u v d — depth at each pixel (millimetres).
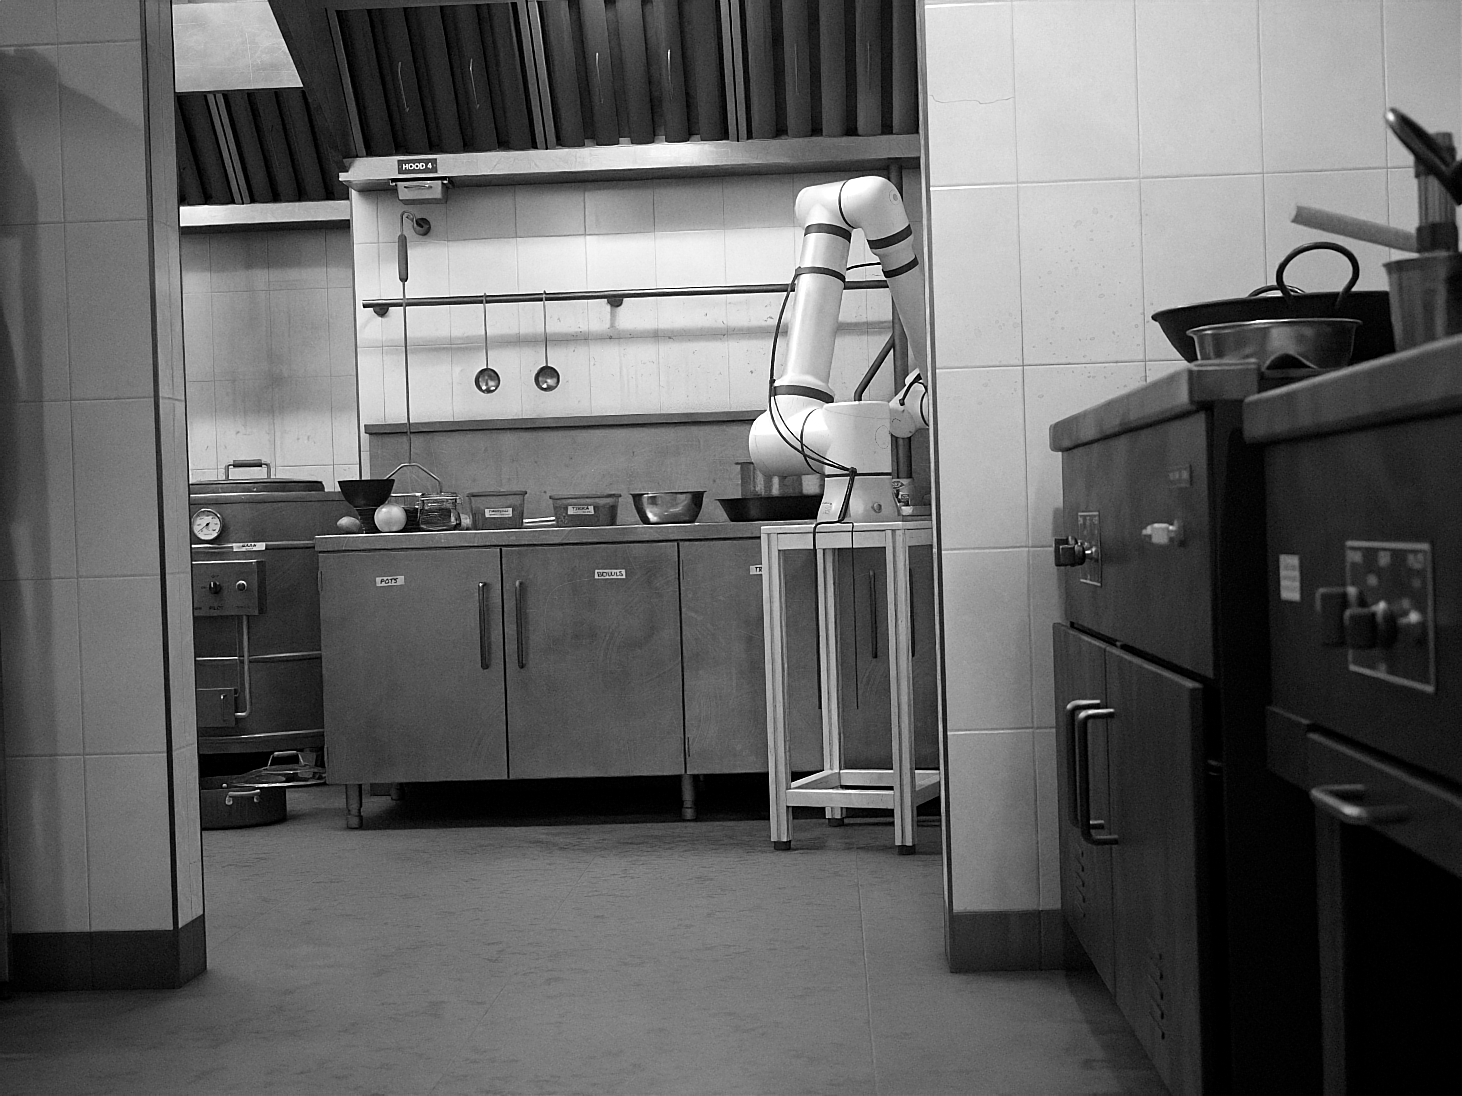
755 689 5140
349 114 5577
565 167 5639
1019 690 3357
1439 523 1381
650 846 4801
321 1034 3088
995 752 3361
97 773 3439
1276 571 1890
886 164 5705
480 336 5860
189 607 3556
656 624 5151
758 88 5503
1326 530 1696
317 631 6143
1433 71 3309
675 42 5412
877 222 4922
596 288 5841
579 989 3334
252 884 4453
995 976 3329
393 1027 3118
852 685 5128
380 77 5515
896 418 5209
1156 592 2341
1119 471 2606
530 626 5167
